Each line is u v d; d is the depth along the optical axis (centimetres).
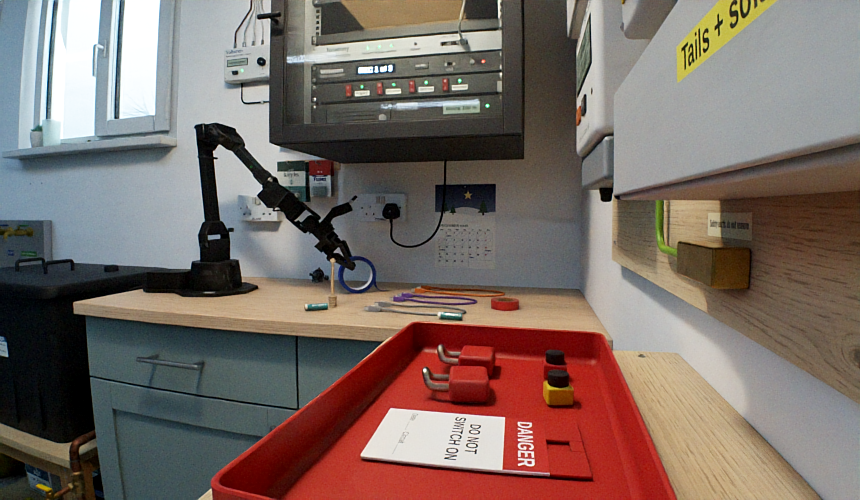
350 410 28.5
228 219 153.7
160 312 96.7
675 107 17.1
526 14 129.4
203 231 118.5
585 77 52.4
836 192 16.8
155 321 97.1
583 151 58.7
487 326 41.0
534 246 131.4
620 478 21.1
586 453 23.7
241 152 118.6
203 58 154.0
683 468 22.1
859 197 15.3
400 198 135.9
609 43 44.4
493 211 133.5
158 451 102.8
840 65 7.1
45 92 181.3
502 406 30.0
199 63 154.4
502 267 133.7
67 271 139.5
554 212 129.8
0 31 180.0
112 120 167.2
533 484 20.9
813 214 18.5
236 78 146.9
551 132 129.1
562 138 128.5
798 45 8.5
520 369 37.3
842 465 17.1
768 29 9.7
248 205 147.4
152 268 151.8
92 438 111.2
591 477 21.0
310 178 140.4
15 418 117.2
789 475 20.3
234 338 95.4
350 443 25.0
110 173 165.1
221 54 152.2
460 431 25.9
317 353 91.2
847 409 17.4
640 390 33.0
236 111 151.6
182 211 157.9
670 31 17.4
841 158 7.8
